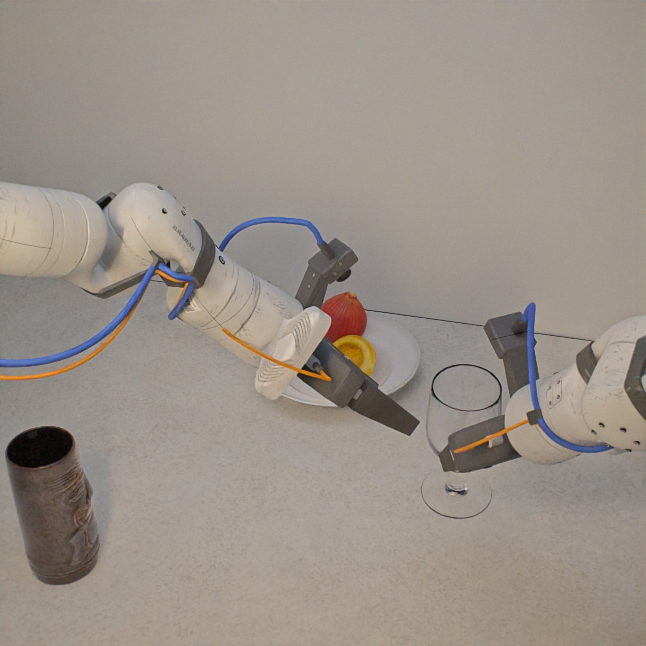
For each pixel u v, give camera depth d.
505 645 1.283
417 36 1.588
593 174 1.615
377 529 1.440
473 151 1.651
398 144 1.681
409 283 1.798
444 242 1.742
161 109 1.770
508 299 1.760
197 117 1.758
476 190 1.681
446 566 1.384
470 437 1.114
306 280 1.129
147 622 1.331
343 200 1.756
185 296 1.032
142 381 1.713
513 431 1.066
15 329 1.841
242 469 1.543
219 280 1.050
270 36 1.653
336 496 1.492
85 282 0.985
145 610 1.346
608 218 1.642
